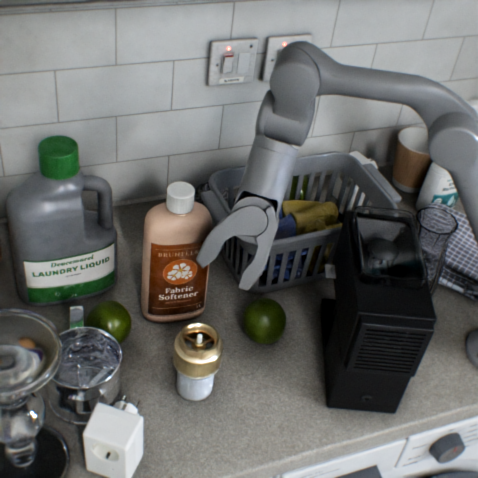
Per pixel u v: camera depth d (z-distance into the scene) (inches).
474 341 47.44
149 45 46.94
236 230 39.16
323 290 50.36
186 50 48.16
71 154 40.29
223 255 51.35
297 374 44.65
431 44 55.46
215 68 49.46
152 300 44.98
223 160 55.81
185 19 46.61
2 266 48.76
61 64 45.63
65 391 38.39
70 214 42.06
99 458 37.00
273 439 41.02
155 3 45.13
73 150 40.55
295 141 39.08
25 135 48.12
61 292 45.91
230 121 53.50
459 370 46.30
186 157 54.30
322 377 44.69
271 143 38.65
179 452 39.76
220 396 42.82
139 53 47.07
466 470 54.79
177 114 51.38
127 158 52.40
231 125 53.79
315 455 40.98
